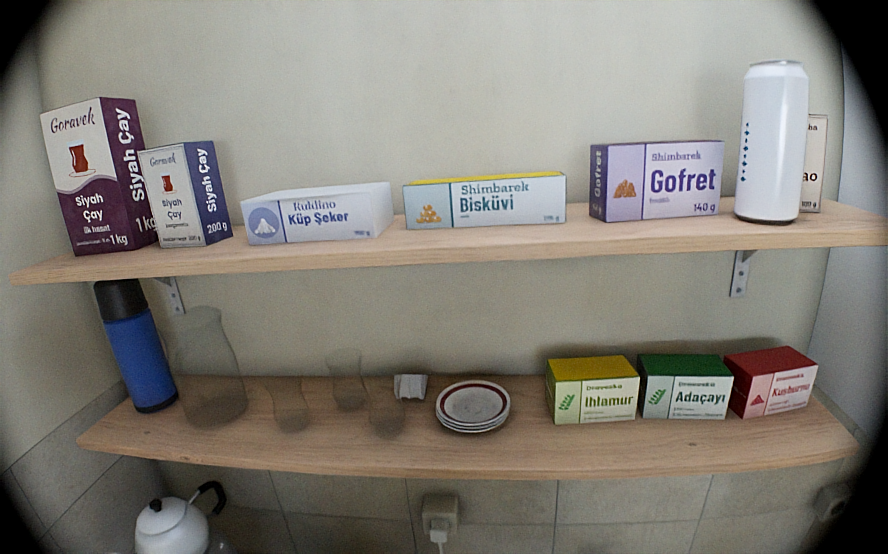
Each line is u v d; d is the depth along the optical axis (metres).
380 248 0.432
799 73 0.340
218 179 0.548
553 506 0.795
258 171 0.639
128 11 0.574
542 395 0.639
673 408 0.546
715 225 0.409
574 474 0.492
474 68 0.553
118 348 0.623
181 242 0.538
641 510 0.775
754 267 0.592
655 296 0.628
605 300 0.640
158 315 0.757
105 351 0.790
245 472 0.870
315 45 0.566
